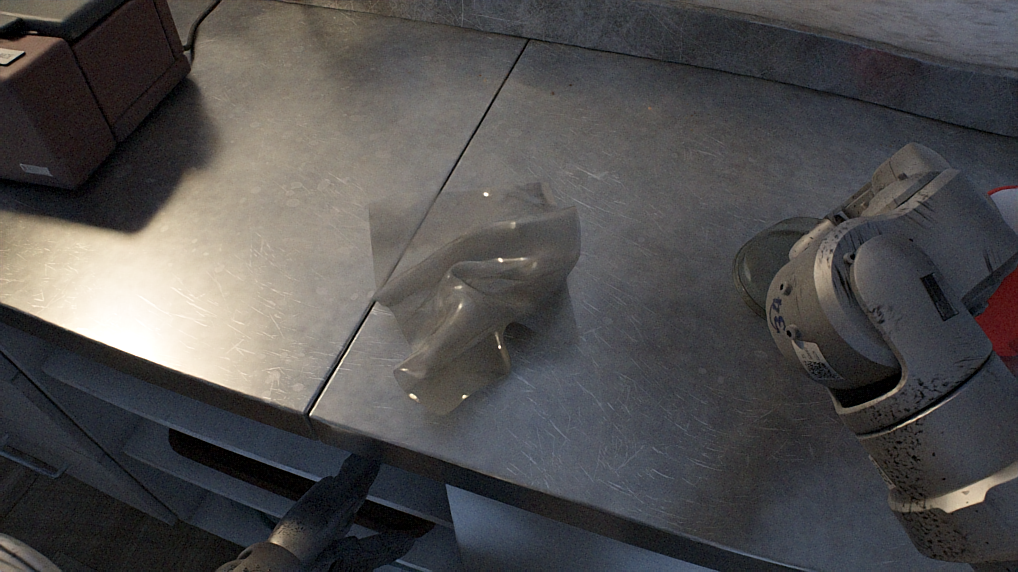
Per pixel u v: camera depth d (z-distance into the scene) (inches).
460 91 24.13
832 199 20.09
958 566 12.66
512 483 14.21
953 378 7.51
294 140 22.24
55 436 34.24
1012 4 20.10
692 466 14.36
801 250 15.16
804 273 8.67
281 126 22.78
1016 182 20.78
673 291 17.67
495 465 14.40
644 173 20.95
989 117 22.18
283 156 21.67
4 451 40.32
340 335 16.78
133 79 21.86
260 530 43.51
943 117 22.87
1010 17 20.36
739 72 24.65
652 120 22.84
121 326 17.02
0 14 18.54
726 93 23.93
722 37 23.82
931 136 22.41
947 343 7.62
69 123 19.35
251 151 21.87
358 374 15.99
